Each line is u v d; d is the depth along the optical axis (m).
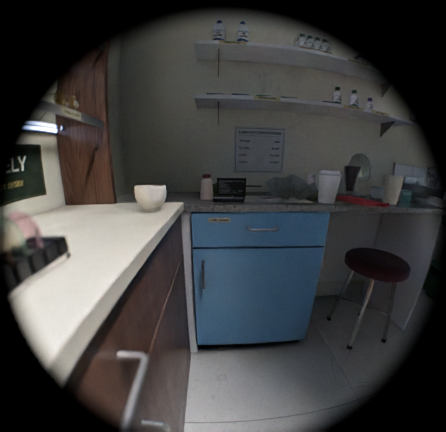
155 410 0.314
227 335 0.925
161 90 1.004
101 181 0.607
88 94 0.524
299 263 0.823
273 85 1.020
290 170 1.169
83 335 0.138
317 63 0.924
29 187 0.463
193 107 1.041
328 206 0.747
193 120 1.062
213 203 0.768
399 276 0.800
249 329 0.920
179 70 0.976
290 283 0.851
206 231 0.762
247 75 1.000
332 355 0.944
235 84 1.012
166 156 1.114
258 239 0.782
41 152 0.497
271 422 0.655
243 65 0.982
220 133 1.090
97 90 0.522
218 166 1.144
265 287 0.851
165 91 1.007
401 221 1.098
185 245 0.795
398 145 1.138
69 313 0.142
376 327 1.102
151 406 0.296
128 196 0.966
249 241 0.783
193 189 1.178
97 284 0.185
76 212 0.512
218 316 0.888
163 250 0.433
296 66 0.989
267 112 1.064
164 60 0.955
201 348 1.013
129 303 0.250
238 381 0.834
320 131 1.105
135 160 1.111
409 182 1.196
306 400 0.731
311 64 0.944
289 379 0.835
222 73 0.992
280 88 1.026
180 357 0.600
